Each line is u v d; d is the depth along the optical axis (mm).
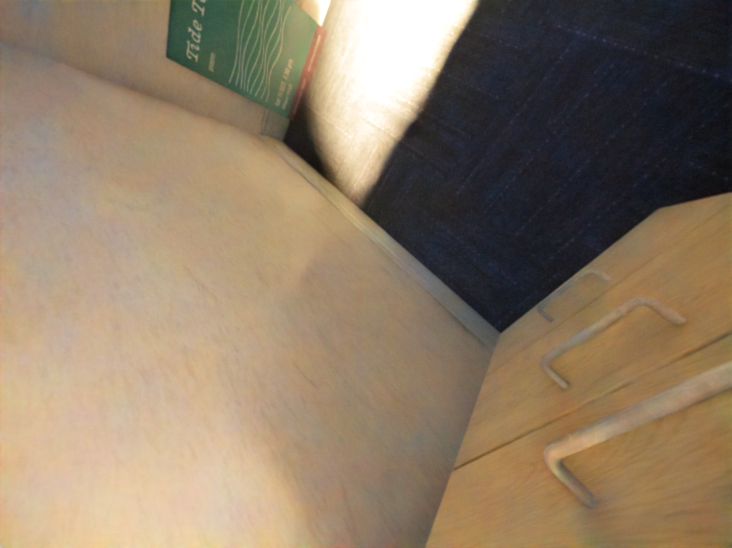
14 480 192
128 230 428
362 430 369
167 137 774
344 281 661
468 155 879
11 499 186
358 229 1026
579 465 191
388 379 473
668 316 232
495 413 373
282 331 432
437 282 967
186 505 227
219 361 339
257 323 418
